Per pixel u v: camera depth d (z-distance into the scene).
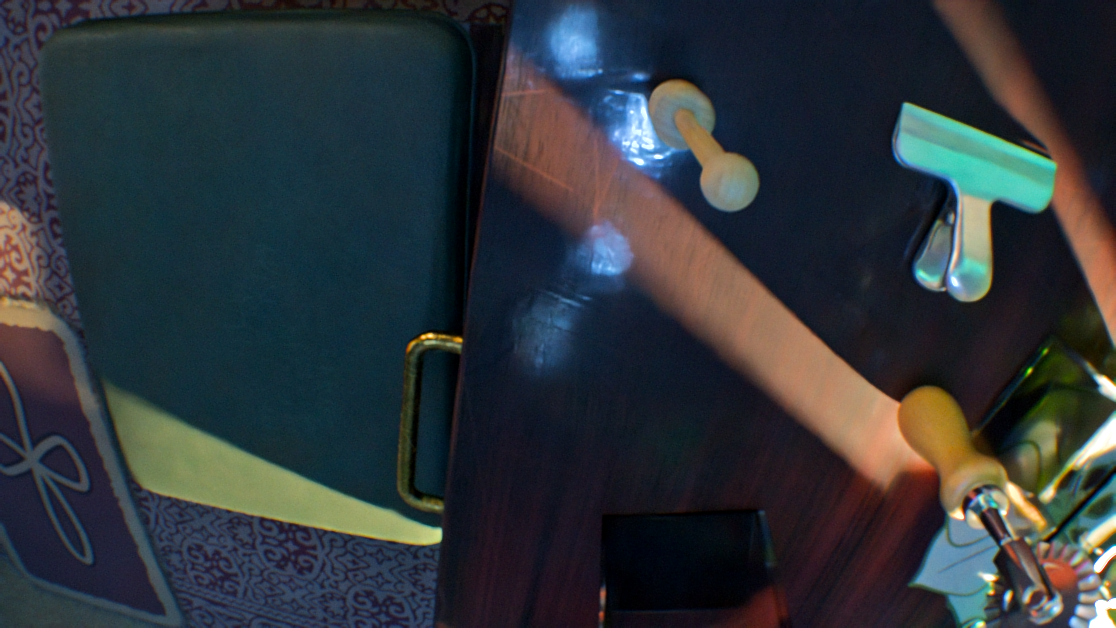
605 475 0.305
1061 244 0.237
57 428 1.131
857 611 0.339
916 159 0.221
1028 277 0.245
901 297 0.255
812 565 0.324
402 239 0.455
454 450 0.306
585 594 0.343
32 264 0.973
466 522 0.326
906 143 0.221
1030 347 0.259
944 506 0.222
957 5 0.203
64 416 1.114
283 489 0.569
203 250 0.465
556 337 0.275
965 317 0.256
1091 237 0.234
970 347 0.262
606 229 0.253
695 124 0.182
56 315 1.002
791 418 0.284
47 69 0.415
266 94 0.414
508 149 0.242
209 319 0.491
